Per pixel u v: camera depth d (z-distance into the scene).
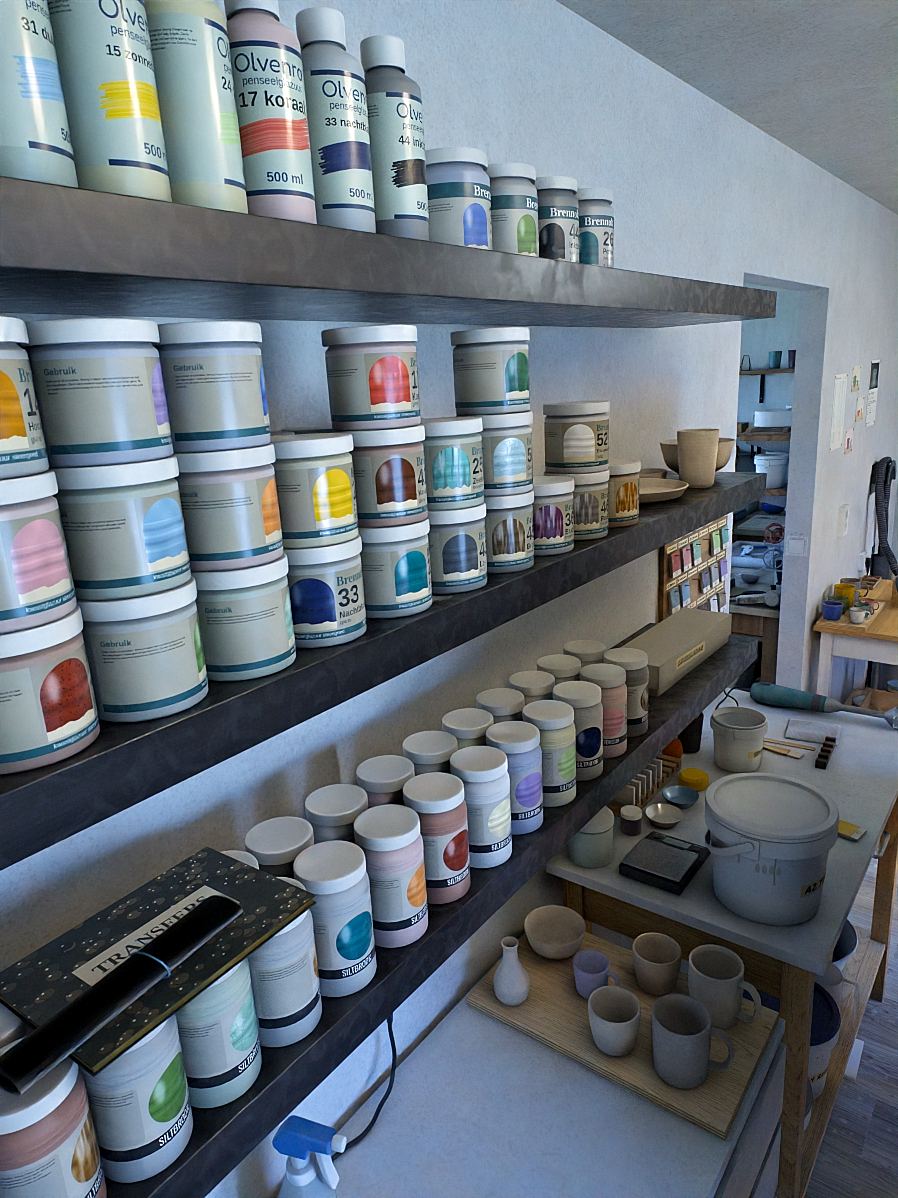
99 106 0.521
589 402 1.125
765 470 3.288
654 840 1.658
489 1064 1.314
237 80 0.614
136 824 0.888
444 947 0.938
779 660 3.361
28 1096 0.573
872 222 3.319
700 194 1.902
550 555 1.073
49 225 0.490
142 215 0.536
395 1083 1.289
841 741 2.086
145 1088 0.635
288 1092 0.755
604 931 1.984
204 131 0.578
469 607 0.894
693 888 1.538
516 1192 1.109
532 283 0.916
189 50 0.563
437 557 0.899
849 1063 2.153
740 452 4.971
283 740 1.048
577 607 1.662
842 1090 2.079
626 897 1.542
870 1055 2.177
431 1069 1.311
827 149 2.420
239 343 0.625
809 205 2.599
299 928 0.761
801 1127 1.487
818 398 3.025
